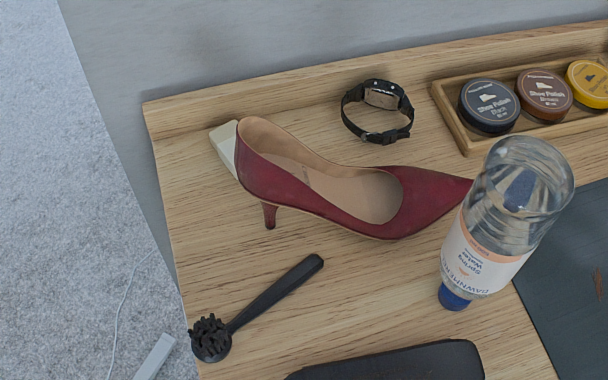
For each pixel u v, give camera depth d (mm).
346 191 550
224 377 479
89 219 1474
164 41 547
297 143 495
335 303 518
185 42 557
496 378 480
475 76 650
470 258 402
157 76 583
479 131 614
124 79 572
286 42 599
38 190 1521
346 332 503
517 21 673
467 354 450
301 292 524
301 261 532
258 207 572
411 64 633
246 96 600
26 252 1415
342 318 510
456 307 506
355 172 565
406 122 636
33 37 1870
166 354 1259
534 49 672
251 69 618
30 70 1779
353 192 556
